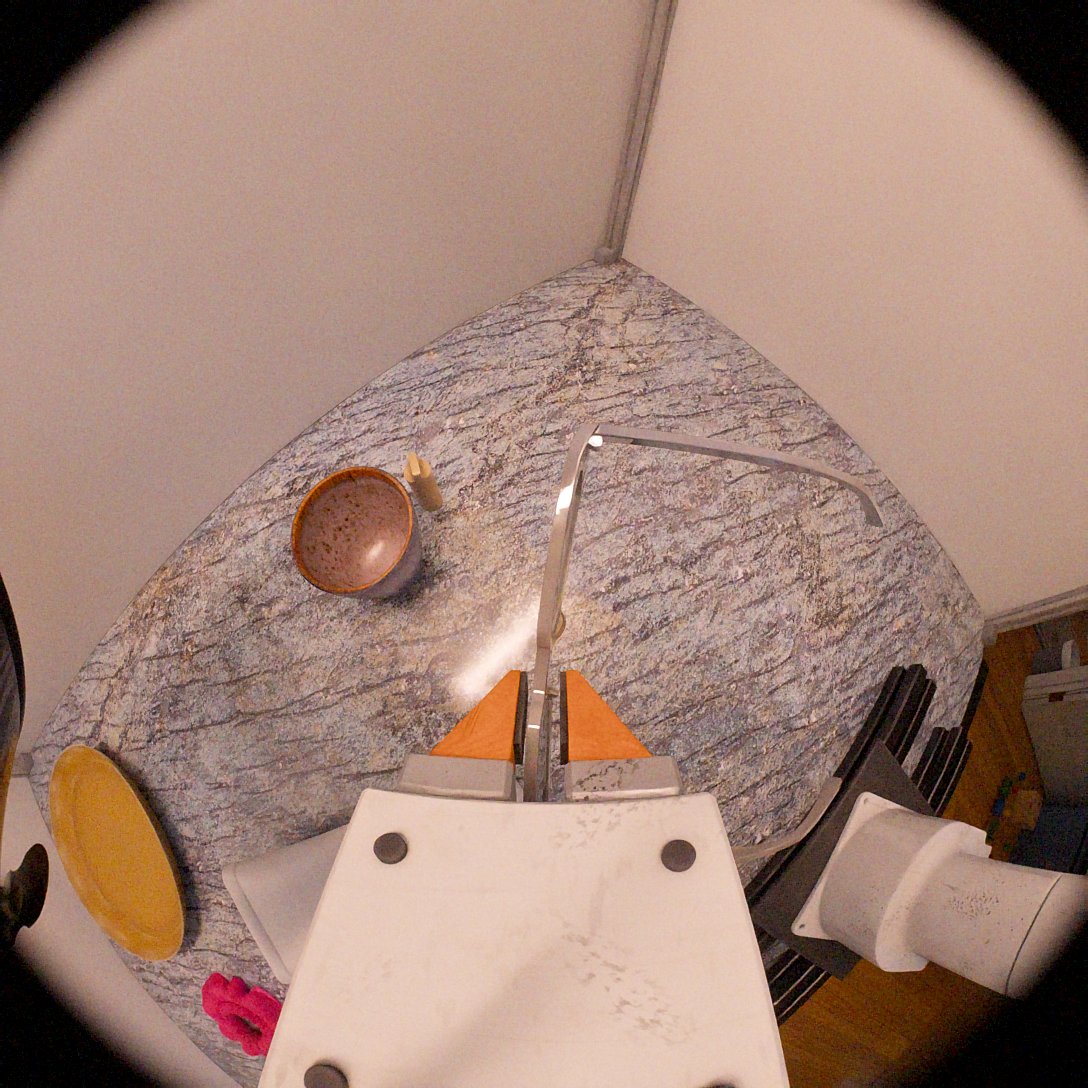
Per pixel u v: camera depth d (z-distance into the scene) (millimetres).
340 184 188
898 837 162
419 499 304
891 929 116
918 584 327
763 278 340
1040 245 89
